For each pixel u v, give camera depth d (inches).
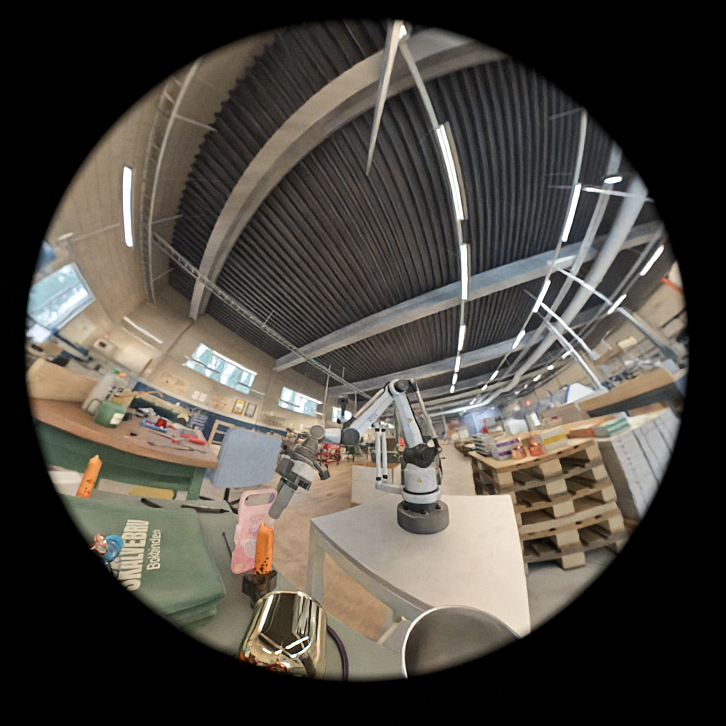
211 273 112.26
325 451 291.98
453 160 37.60
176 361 117.77
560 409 40.75
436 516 8.06
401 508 10.69
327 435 13.32
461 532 6.16
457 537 5.74
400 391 18.45
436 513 8.52
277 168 54.29
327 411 374.87
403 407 17.18
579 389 71.56
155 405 78.24
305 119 27.18
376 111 12.88
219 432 134.72
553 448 17.02
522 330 144.55
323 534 8.01
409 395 451.74
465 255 83.63
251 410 206.97
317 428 13.60
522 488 16.14
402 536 7.43
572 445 12.93
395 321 159.37
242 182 49.13
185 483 9.84
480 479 36.08
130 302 65.91
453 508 10.39
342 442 13.43
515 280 95.87
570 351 89.60
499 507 7.44
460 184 46.52
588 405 23.35
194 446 16.10
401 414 16.93
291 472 9.13
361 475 50.19
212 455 15.82
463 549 4.34
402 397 18.07
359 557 5.28
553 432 18.84
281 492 7.80
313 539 8.25
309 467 9.75
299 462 9.89
